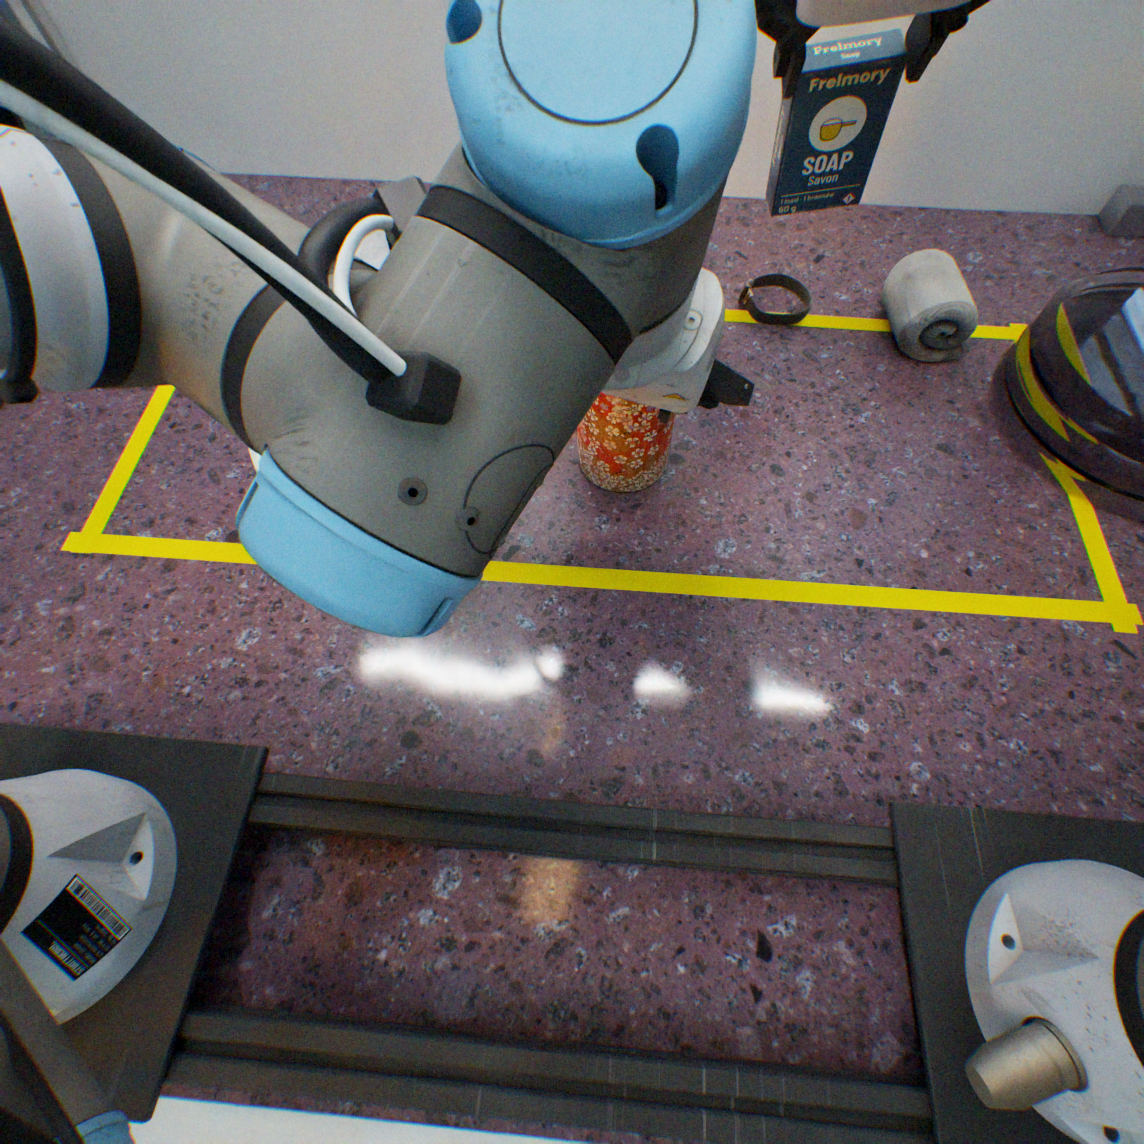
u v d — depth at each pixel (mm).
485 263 136
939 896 352
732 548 502
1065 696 443
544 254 137
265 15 611
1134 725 433
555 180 122
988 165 672
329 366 145
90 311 156
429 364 126
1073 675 451
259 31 623
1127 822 370
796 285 636
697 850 370
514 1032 352
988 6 559
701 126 119
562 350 146
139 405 577
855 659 458
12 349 150
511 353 141
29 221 146
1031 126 637
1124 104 615
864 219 706
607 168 120
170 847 360
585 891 386
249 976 366
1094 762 422
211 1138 334
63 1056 202
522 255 137
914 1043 349
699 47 117
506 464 151
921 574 490
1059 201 698
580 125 119
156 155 90
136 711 441
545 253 137
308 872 392
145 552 502
